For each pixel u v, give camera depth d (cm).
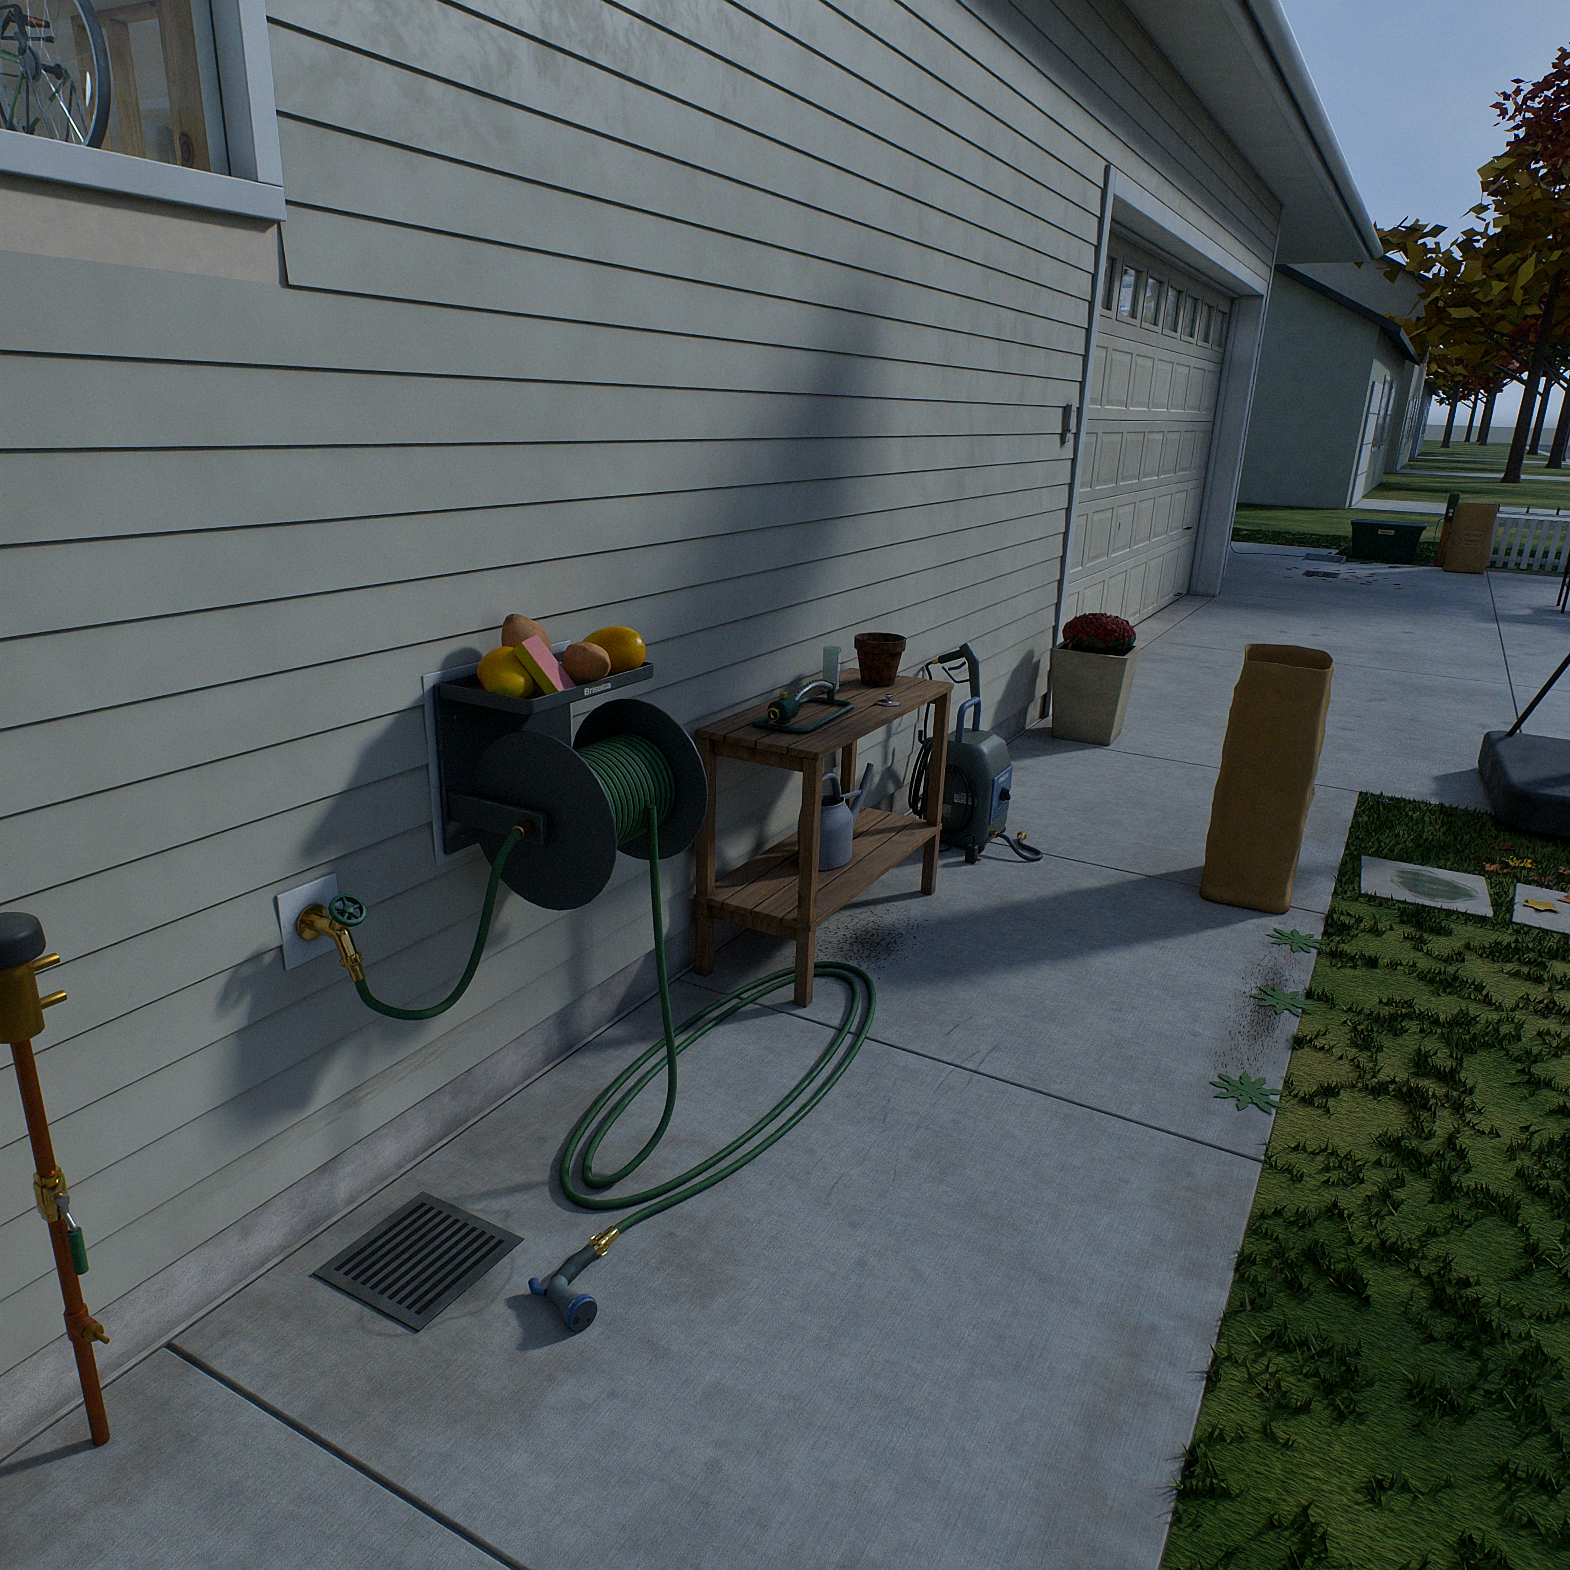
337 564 188.6
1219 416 962.6
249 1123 194.1
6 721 148.1
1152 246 667.1
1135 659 546.3
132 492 157.1
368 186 180.7
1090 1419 179.6
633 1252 211.0
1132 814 451.8
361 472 189.6
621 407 245.3
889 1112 255.5
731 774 315.7
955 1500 165.6
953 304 389.9
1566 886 392.9
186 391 161.2
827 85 293.6
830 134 299.4
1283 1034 294.0
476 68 194.9
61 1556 153.8
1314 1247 217.6
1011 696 533.1
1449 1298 207.2
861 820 364.9
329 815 197.0
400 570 200.2
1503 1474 173.3
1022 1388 184.8
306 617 185.5
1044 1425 178.3
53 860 156.9
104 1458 167.7
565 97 214.1
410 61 183.0
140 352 154.3
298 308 174.1
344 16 171.8
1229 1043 288.8
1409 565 1279.3
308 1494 163.2
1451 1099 269.1
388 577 198.1
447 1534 158.2
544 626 236.8
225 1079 188.1
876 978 315.0
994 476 457.0
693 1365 186.9
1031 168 429.1
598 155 225.0
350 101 175.2
